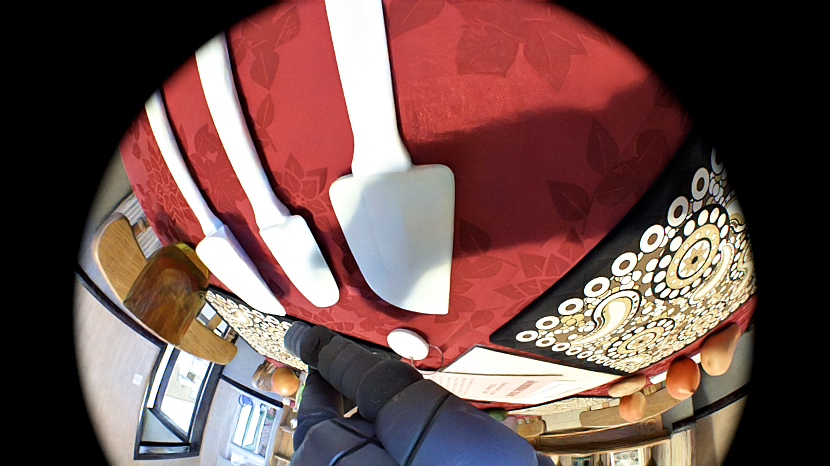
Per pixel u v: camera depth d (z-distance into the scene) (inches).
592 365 6.78
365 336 7.45
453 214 2.76
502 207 2.63
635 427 20.20
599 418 19.02
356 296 5.28
